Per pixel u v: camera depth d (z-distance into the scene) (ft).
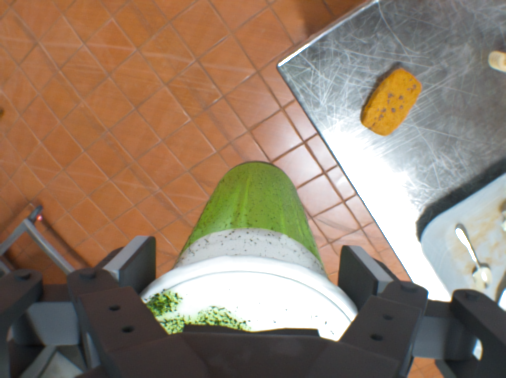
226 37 3.963
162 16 3.889
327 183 4.720
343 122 1.347
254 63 4.069
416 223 1.531
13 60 4.199
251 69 4.103
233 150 4.598
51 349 0.293
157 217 5.190
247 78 4.161
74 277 0.299
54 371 5.700
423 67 1.228
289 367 0.208
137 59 4.140
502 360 0.222
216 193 0.685
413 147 1.372
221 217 0.529
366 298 0.363
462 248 1.563
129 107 4.432
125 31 3.989
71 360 5.962
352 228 5.023
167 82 4.254
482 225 1.499
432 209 1.493
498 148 1.338
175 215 5.148
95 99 4.413
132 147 4.688
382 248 5.140
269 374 0.201
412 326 0.225
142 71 4.205
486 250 1.560
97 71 4.238
